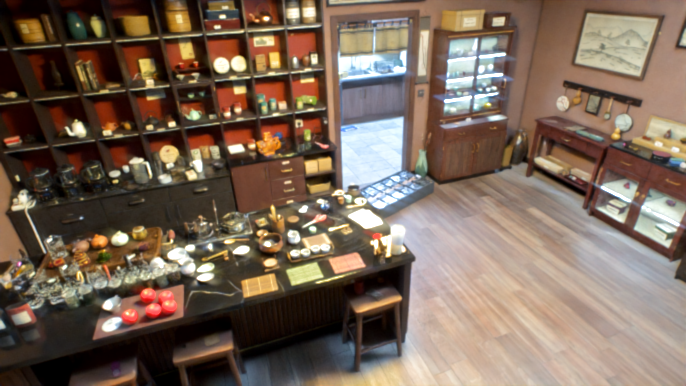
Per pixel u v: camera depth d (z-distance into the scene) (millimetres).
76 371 2198
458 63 4862
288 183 4227
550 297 3329
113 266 2500
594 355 2817
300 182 4271
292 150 4175
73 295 2259
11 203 3486
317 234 2806
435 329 3072
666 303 3225
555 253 3842
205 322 2483
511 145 5486
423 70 4751
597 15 4268
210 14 3510
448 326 3094
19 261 2631
